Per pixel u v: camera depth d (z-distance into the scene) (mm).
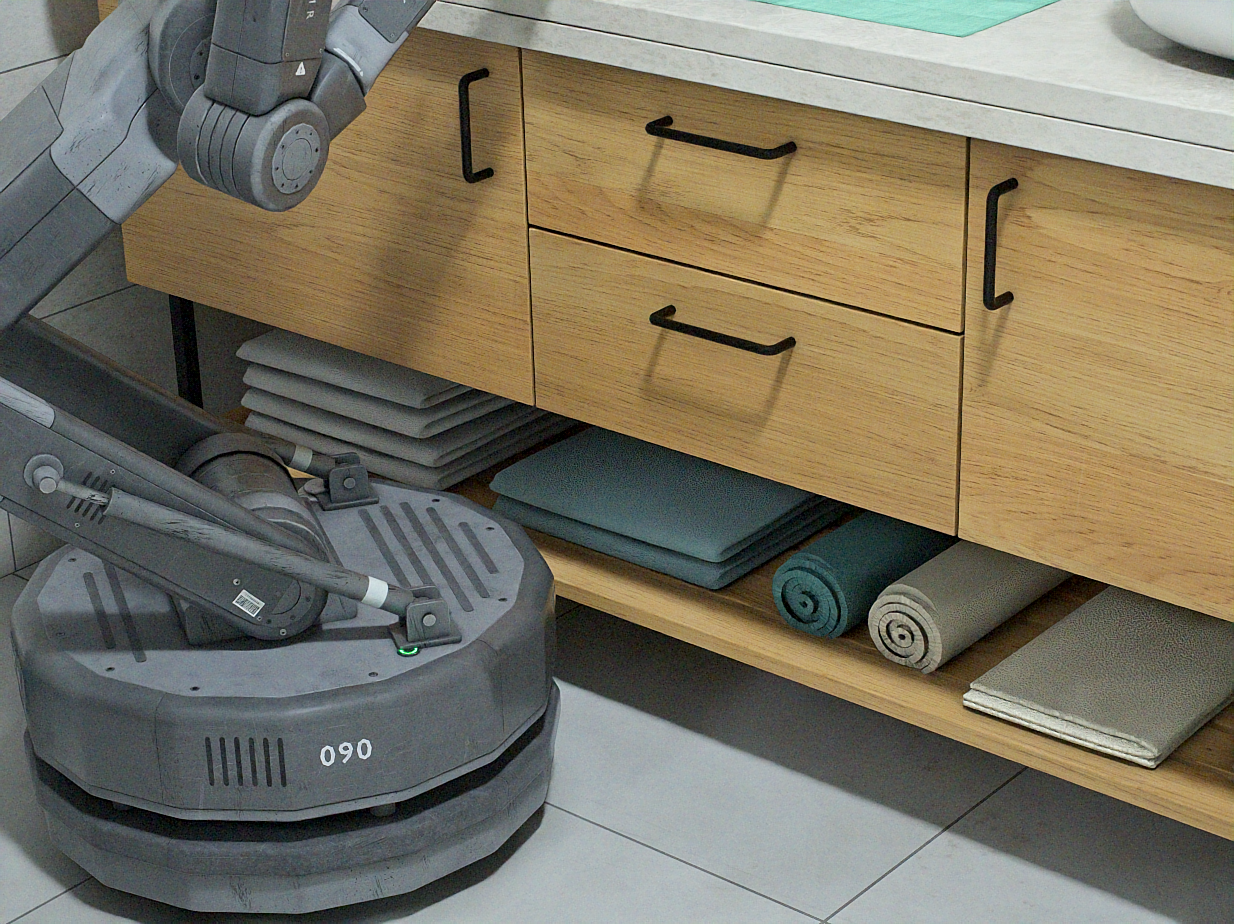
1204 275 2064
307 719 2298
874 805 2593
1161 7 2077
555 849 2534
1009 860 2496
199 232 2876
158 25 2181
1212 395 2096
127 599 2495
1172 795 2302
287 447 2642
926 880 2468
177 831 2377
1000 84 2101
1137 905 2420
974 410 2257
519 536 2604
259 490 2437
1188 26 2059
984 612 2544
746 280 2387
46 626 2447
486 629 2421
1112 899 2430
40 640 2423
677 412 2490
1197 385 2102
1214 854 2496
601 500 2772
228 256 2857
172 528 2277
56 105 2278
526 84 2478
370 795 2346
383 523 2637
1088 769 2347
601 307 2510
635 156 2417
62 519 2273
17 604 2501
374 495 2685
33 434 2235
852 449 2362
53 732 2403
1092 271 2131
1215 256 2052
